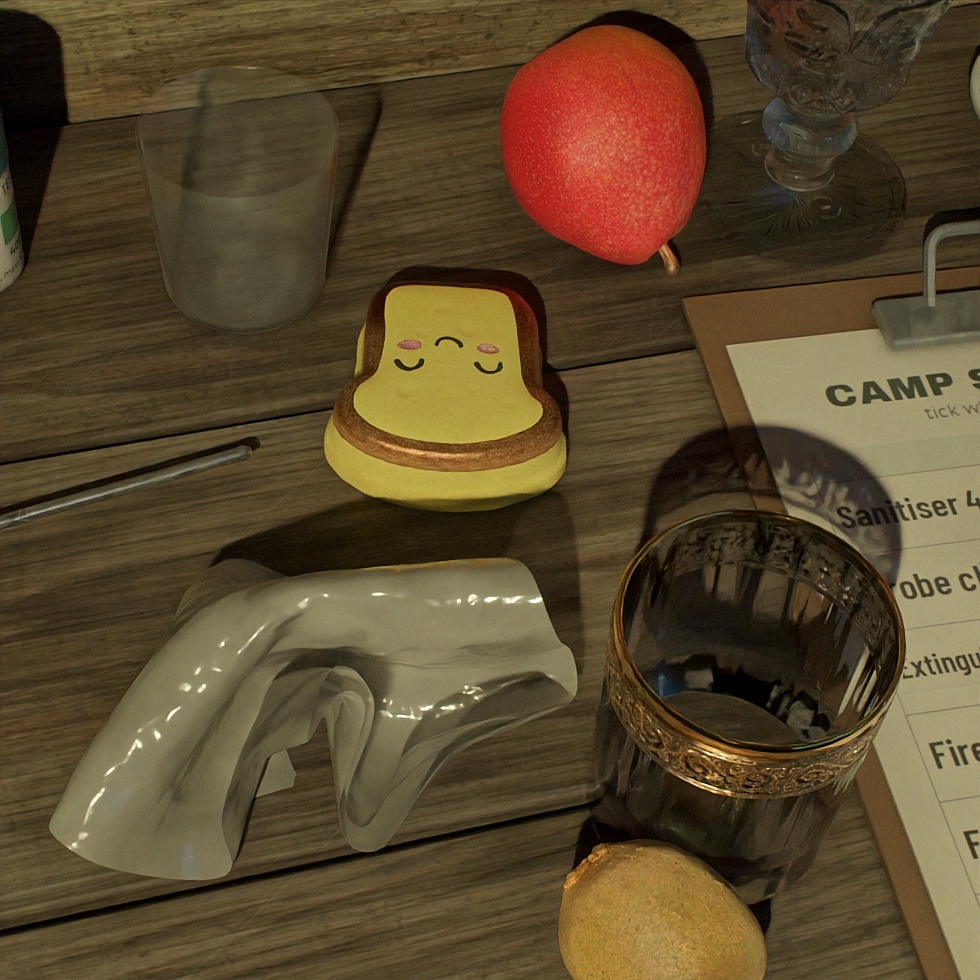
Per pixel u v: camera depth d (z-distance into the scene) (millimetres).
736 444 651
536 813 572
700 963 495
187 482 631
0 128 632
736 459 651
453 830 567
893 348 677
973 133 761
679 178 670
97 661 588
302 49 747
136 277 686
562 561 621
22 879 543
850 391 667
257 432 646
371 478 625
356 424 618
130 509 623
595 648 602
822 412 660
